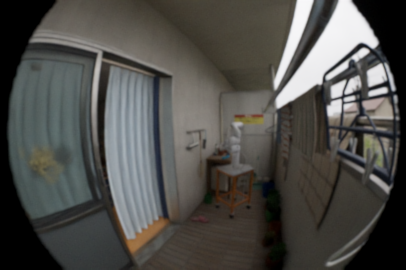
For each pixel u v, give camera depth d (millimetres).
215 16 1144
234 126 1685
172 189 1459
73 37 387
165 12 1026
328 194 423
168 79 1368
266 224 1362
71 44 397
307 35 111
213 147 2579
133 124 1327
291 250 668
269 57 2077
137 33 834
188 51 1625
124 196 1176
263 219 1476
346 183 317
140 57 916
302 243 545
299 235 649
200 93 2006
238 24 1266
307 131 480
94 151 631
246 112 2789
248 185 2475
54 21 196
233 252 1000
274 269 667
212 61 2444
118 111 1137
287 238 882
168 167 1450
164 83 1391
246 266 790
